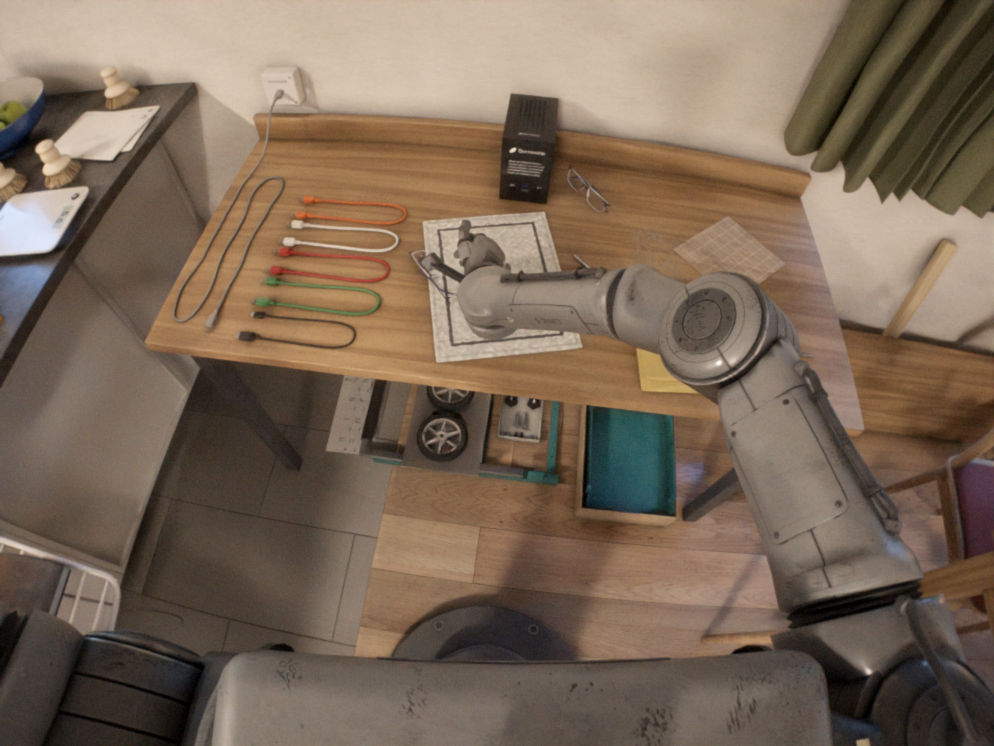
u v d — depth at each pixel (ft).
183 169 4.339
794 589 0.886
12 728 0.561
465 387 2.820
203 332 2.908
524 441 5.282
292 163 3.667
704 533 4.843
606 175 3.640
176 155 4.197
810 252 3.339
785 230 3.436
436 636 4.226
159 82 3.535
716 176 3.626
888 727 0.631
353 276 3.123
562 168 3.663
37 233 2.640
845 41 2.304
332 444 5.241
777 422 1.042
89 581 3.764
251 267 3.156
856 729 0.622
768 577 4.619
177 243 4.634
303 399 5.490
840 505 0.887
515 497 5.012
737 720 0.574
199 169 4.330
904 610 0.730
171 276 4.624
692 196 3.563
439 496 5.003
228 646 4.234
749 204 3.553
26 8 2.952
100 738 0.610
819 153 2.829
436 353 2.845
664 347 1.294
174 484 4.970
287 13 3.044
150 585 4.453
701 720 0.576
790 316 3.050
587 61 3.162
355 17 3.056
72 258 2.703
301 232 3.307
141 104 3.397
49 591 1.720
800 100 3.086
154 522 4.762
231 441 5.227
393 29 3.116
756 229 3.424
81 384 3.605
